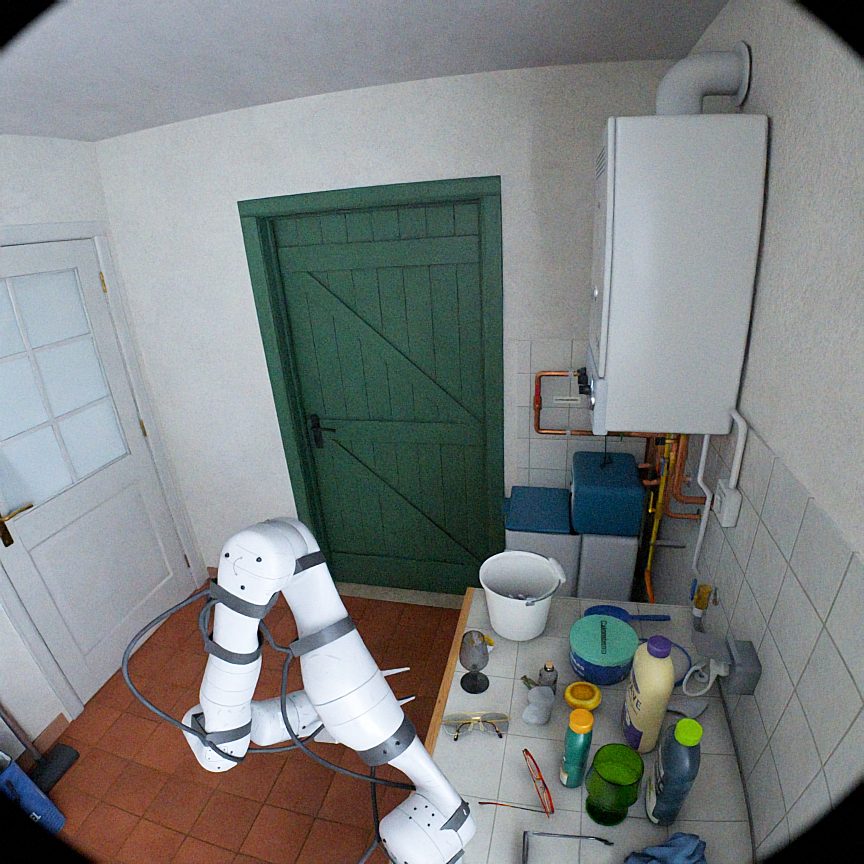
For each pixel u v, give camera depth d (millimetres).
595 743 939
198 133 1863
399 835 528
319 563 628
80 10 804
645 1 1009
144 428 2374
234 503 2598
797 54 691
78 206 1936
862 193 579
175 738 1862
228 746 618
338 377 2268
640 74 1468
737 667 843
